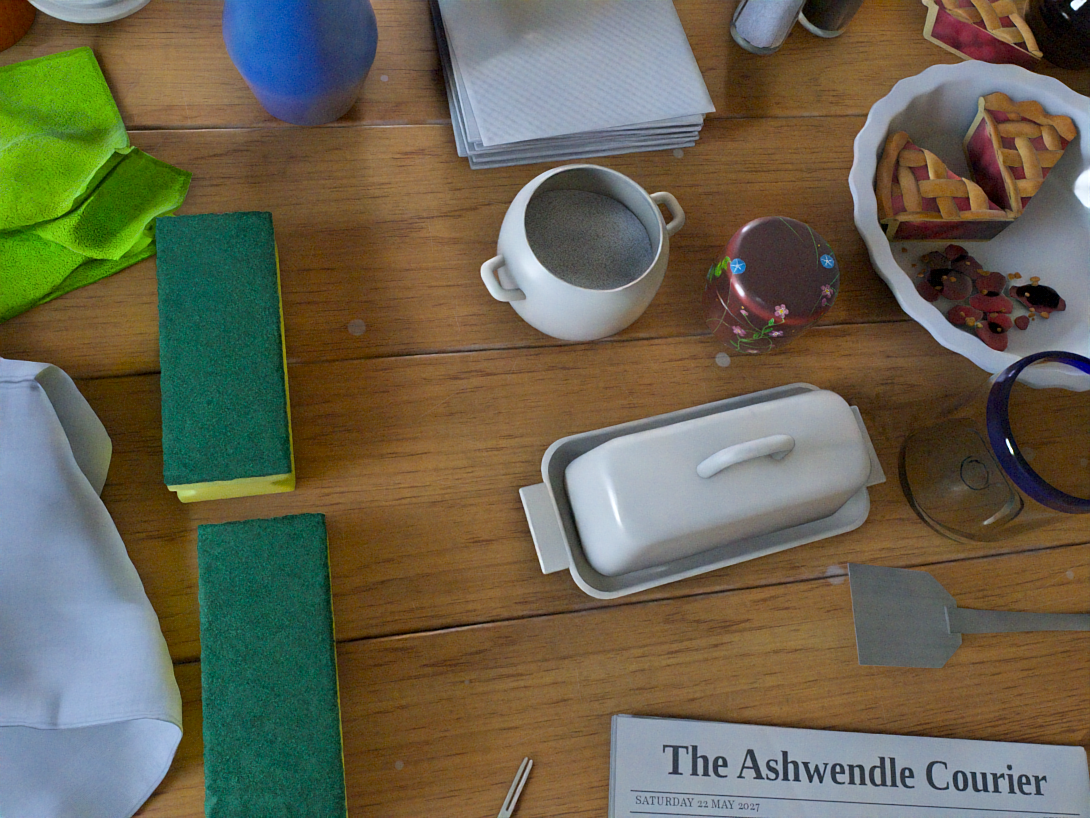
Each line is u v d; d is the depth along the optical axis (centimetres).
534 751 49.4
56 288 52.9
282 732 43.9
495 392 55.7
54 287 52.6
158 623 47.4
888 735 52.4
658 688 51.6
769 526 53.2
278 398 49.1
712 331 58.0
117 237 52.7
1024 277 64.5
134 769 45.7
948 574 56.9
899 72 69.4
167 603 48.7
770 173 64.4
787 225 54.6
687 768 49.9
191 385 48.5
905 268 63.1
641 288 52.2
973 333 62.3
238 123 58.6
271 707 44.2
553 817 48.5
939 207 61.4
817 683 53.3
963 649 55.5
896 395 60.3
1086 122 65.4
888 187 61.0
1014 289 63.6
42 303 52.7
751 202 63.3
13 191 50.8
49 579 46.4
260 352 49.7
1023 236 65.7
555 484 53.6
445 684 49.8
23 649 46.1
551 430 55.5
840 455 51.2
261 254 51.5
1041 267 65.1
